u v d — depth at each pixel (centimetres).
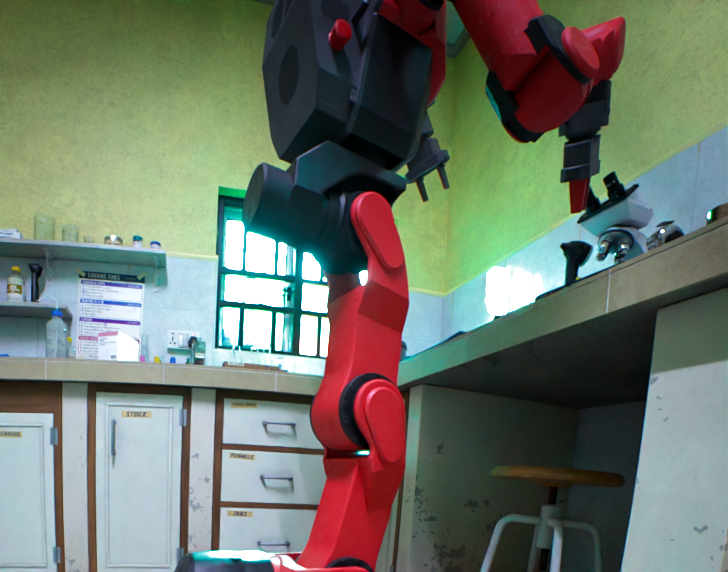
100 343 160.4
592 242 137.3
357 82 66.3
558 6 140.3
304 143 75.3
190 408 163.9
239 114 191.0
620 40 62.1
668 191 111.1
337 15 62.7
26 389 151.2
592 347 84.9
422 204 216.1
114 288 196.9
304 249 80.1
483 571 121.0
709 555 57.1
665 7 105.8
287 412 171.0
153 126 185.4
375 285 77.7
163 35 177.3
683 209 107.7
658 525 64.7
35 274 182.0
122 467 163.5
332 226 74.8
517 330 87.4
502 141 175.8
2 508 157.8
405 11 62.5
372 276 76.9
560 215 150.3
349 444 86.5
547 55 55.2
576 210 82.3
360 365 82.4
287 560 87.8
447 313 224.7
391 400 81.0
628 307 63.5
